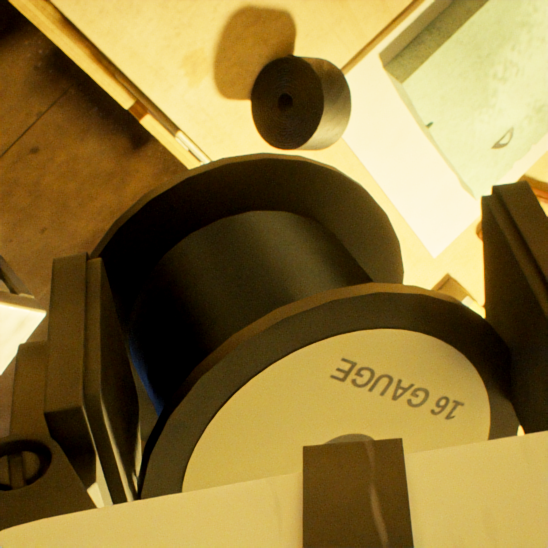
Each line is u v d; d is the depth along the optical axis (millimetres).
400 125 811
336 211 205
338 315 162
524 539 105
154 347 194
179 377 184
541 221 166
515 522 107
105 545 114
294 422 172
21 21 1906
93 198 2382
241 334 161
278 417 170
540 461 113
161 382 191
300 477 116
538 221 166
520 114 861
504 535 106
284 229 195
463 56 755
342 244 205
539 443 115
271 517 113
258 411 168
